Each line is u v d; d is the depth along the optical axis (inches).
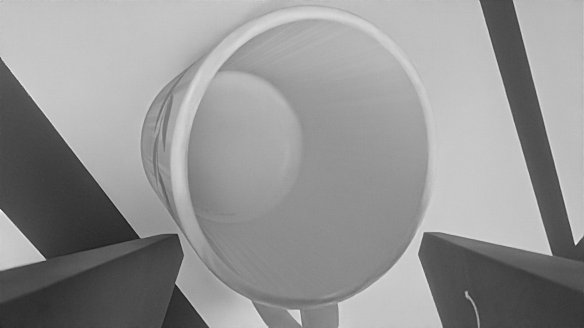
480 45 10.22
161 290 4.23
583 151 13.15
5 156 5.73
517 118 11.27
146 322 3.81
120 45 6.28
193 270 7.26
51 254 6.15
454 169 10.28
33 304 2.20
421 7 9.14
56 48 5.89
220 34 7.01
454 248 3.83
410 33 9.07
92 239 6.40
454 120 10.07
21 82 5.73
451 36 9.69
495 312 3.03
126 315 3.38
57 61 5.91
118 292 3.23
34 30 5.73
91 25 6.06
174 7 6.60
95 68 6.15
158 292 4.14
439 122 9.83
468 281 3.52
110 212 6.48
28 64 5.75
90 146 6.24
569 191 13.01
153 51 6.52
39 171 5.95
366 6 8.41
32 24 5.72
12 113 5.71
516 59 10.96
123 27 6.27
